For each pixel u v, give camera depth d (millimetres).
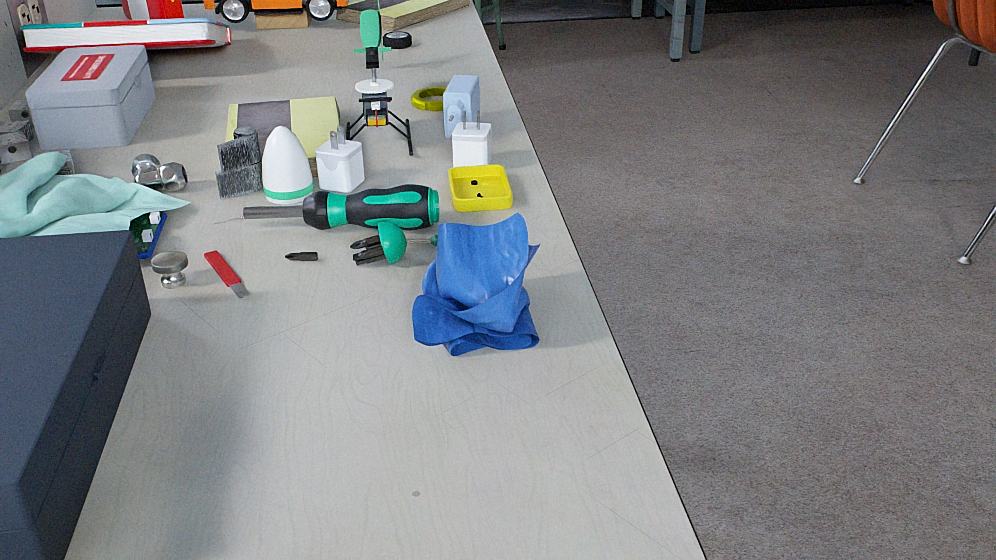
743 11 4197
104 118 920
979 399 1801
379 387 590
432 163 890
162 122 993
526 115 3140
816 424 1743
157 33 1070
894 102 3187
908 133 2949
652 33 3938
